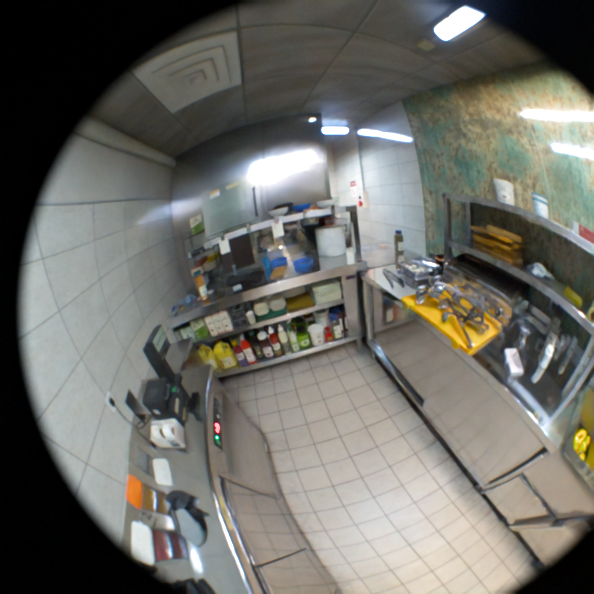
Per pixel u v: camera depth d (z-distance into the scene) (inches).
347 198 121.21
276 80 15.29
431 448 42.26
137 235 25.79
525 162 15.47
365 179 92.04
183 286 66.41
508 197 24.16
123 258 19.79
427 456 40.24
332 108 47.41
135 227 23.36
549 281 21.44
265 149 55.27
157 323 40.38
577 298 13.66
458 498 23.05
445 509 21.20
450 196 37.02
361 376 71.50
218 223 46.33
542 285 20.96
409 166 58.94
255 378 73.70
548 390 14.98
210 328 55.94
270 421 56.16
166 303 48.92
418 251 75.97
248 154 53.50
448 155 39.61
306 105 40.64
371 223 104.12
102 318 10.72
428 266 59.81
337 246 70.78
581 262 11.63
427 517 20.77
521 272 25.87
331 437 50.96
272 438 50.28
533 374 19.56
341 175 116.66
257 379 73.22
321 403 62.60
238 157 52.31
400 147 56.78
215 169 50.47
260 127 47.08
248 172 58.36
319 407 61.19
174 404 19.23
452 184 45.57
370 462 42.27
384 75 17.08
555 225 12.87
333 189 130.01
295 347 70.79
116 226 12.41
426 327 38.73
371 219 102.61
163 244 46.44
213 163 48.18
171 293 53.92
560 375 15.27
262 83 14.51
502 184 23.36
